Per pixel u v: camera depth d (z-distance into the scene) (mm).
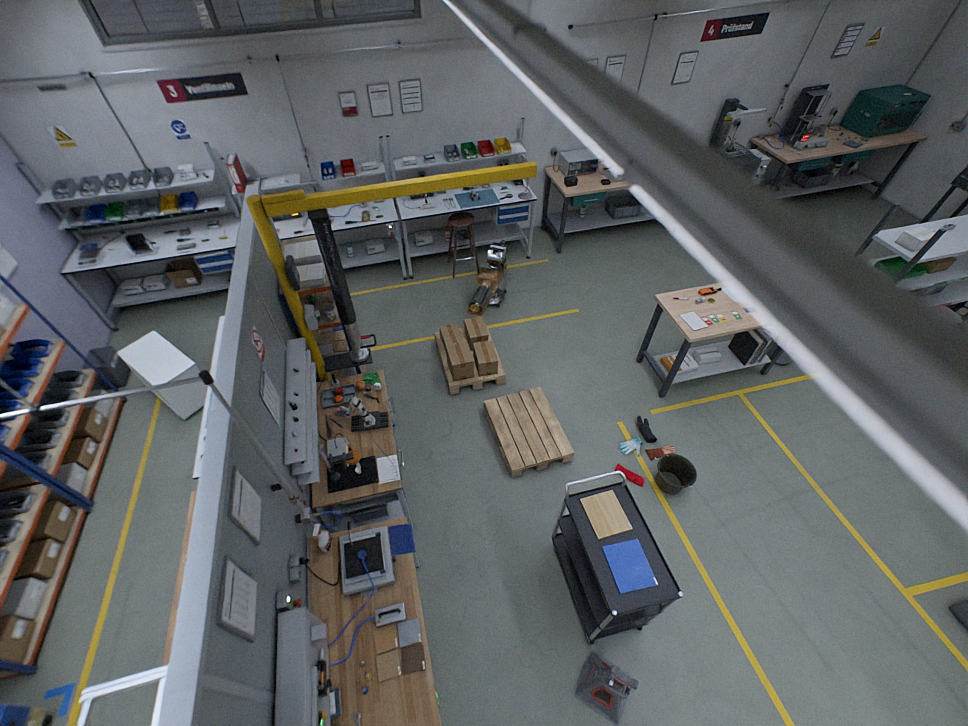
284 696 1911
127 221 4964
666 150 618
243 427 2007
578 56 899
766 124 6352
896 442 395
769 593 3418
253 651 1826
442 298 5748
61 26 4024
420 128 5327
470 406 4642
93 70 4279
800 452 4178
